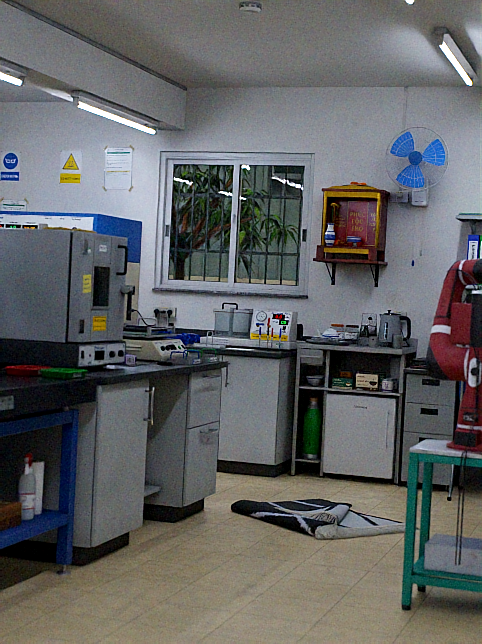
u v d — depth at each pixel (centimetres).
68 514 477.4
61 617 418.0
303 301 816.8
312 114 813.5
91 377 481.5
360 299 804.3
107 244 514.9
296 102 816.9
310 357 755.6
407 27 619.3
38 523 455.5
